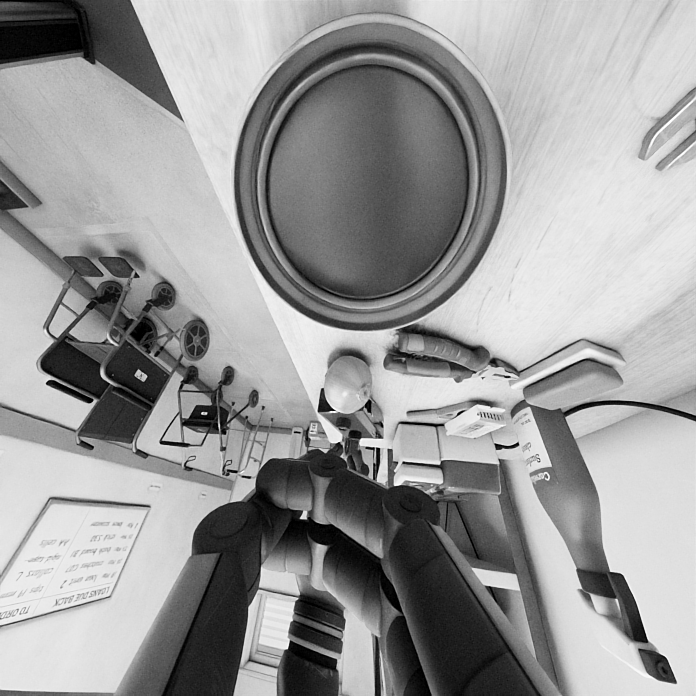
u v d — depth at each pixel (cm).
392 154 13.7
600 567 25.6
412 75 11.2
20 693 15.6
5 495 125.5
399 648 5.5
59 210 119.9
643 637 21.0
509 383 31.5
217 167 15.7
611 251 17.1
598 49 10.1
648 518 35.1
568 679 47.7
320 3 10.1
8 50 41.7
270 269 19.4
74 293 155.8
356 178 14.8
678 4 8.9
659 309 20.5
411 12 10.0
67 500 153.8
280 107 12.0
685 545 30.6
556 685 47.7
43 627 140.8
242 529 6.8
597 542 26.6
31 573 135.3
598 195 14.4
